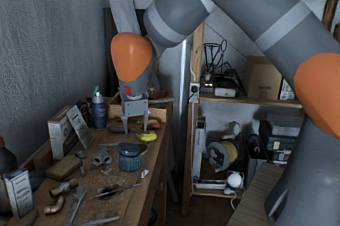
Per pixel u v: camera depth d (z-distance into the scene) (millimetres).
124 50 834
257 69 1580
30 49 1055
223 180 1965
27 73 1043
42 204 819
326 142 691
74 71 1435
